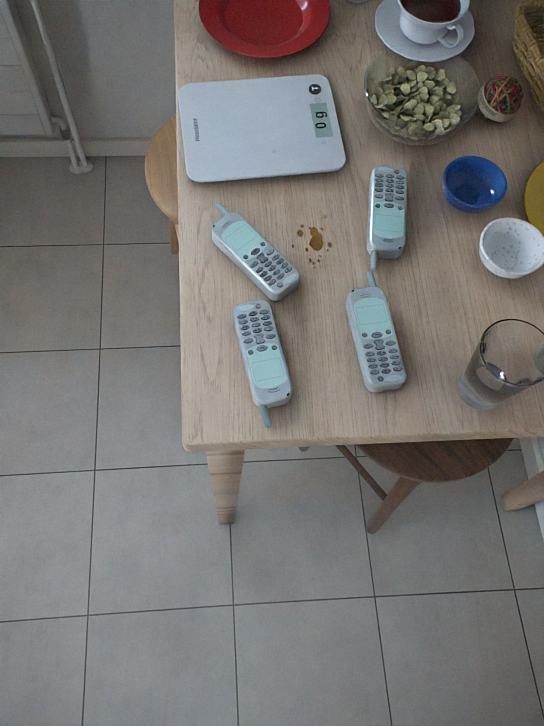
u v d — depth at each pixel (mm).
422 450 1071
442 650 1368
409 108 932
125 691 1317
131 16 1469
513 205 904
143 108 1712
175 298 1675
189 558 1421
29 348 1604
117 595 1387
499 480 1516
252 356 774
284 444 770
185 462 1505
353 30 1025
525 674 1358
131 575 1403
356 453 1528
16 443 1509
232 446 764
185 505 1466
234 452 879
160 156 1291
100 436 1522
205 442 753
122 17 1470
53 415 1538
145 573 1406
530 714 1330
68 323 1635
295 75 985
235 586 1402
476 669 1357
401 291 844
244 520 1457
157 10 1459
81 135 1788
